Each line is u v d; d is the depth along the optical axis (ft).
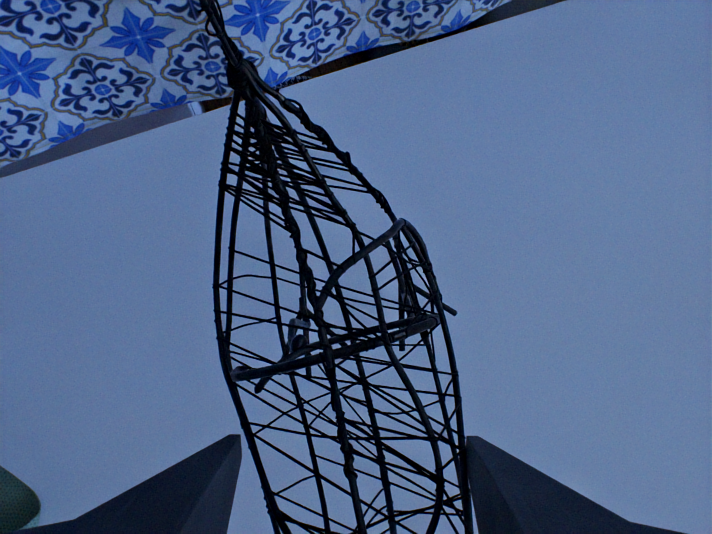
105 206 1.382
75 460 1.177
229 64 0.376
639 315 1.289
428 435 0.407
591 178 1.412
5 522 1.130
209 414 1.211
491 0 1.559
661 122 1.470
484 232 1.360
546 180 1.410
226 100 4.447
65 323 1.279
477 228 1.364
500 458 0.378
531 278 1.320
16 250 1.341
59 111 1.361
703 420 1.208
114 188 1.399
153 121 2.006
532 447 1.189
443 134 1.455
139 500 0.310
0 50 1.155
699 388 1.232
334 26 1.429
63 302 1.297
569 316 1.288
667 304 1.298
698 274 1.324
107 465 1.174
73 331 1.273
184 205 1.383
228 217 1.372
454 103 1.489
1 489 1.152
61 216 1.372
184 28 1.264
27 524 1.078
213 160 1.427
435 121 1.469
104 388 1.229
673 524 1.136
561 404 1.220
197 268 1.326
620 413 1.213
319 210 0.438
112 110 1.431
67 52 1.233
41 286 1.310
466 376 1.240
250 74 0.382
